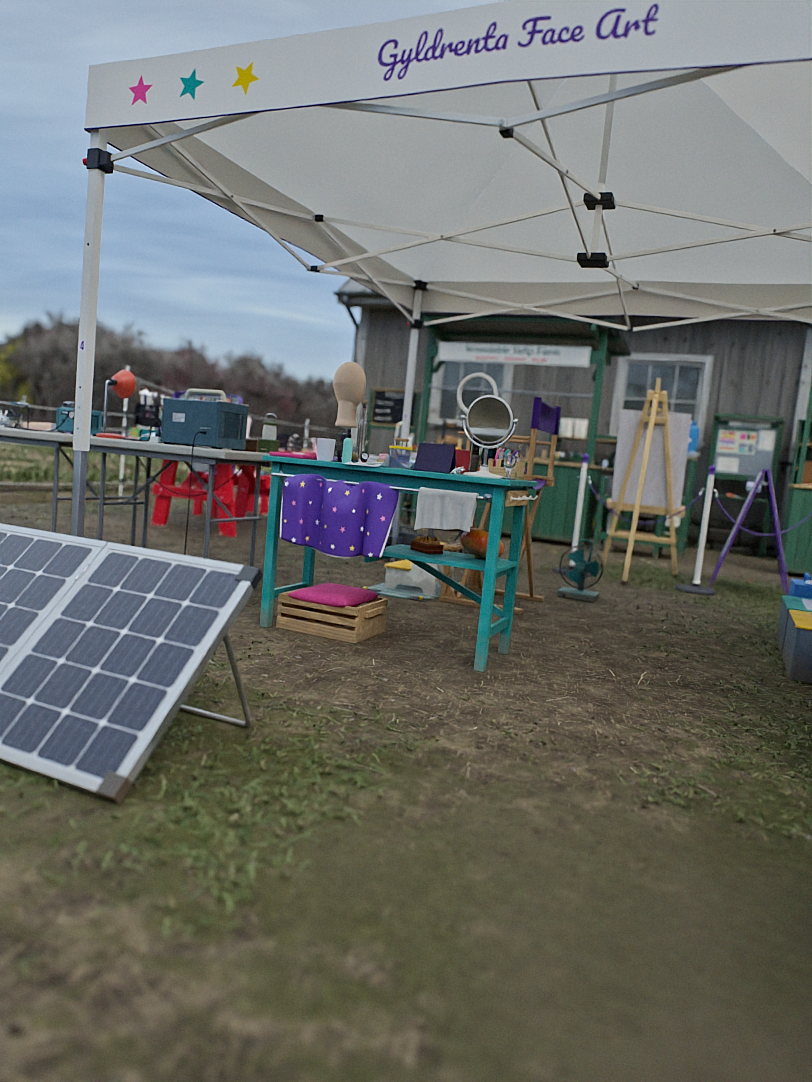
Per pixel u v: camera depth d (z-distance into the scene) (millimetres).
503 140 4042
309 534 3152
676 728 2468
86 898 1272
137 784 1701
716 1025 1108
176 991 1077
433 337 8657
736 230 4261
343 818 1633
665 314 4820
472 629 3669
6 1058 927
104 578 2084
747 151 3819
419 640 3344
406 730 2222
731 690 2998
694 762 2177
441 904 1359
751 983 1211
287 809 1642
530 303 5154
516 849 1583
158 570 2063
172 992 1074
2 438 4306
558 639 3628
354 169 3804
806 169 3715
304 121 3312
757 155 3827
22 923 1189
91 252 2709
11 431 4242
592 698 2717
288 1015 1052
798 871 1592
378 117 3456
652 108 3735
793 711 2783
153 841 1468
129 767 1632
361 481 3087
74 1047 956
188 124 3098
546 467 8248
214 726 2107
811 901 1476
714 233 4319
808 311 4498
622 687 2897
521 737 2253
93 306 2751
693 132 3792
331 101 2281
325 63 2281
